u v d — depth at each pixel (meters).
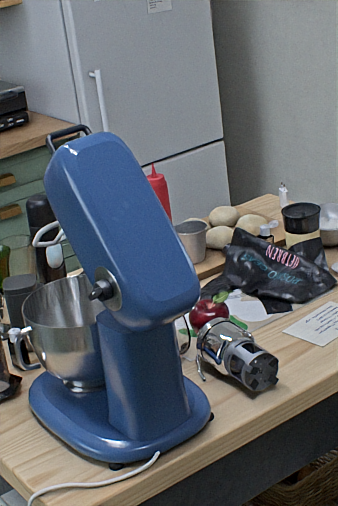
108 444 1.463
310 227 1.973
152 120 3.440
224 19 3.883
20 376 1.755
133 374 1.417
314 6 3.431
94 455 1.466
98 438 1.479
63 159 1.348
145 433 1.457
